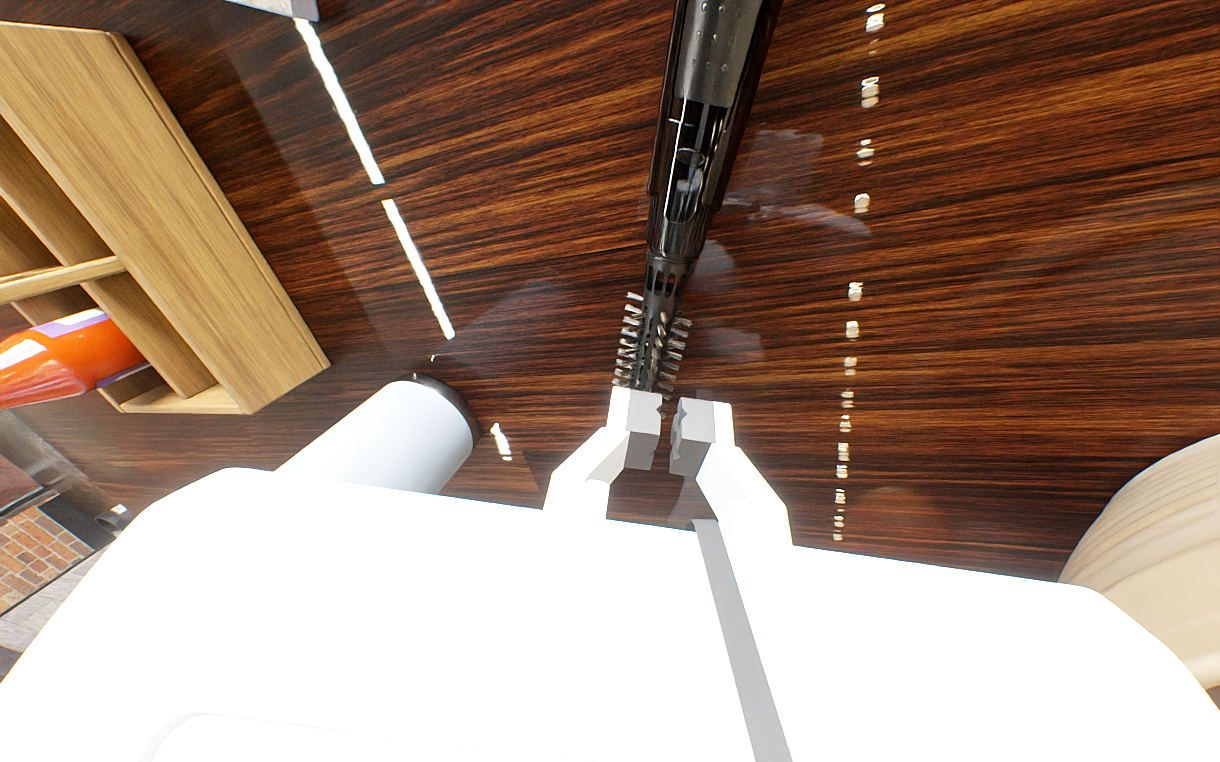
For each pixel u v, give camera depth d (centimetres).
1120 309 18.8
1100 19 14.4
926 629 8.0
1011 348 20.9
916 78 16.4
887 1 15.4
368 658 6.7
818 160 18.6
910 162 17.9
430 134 22.4
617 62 18.5
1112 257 17.9
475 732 6.3
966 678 7.5
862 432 25.7
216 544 7.5
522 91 20.1
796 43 16.7
